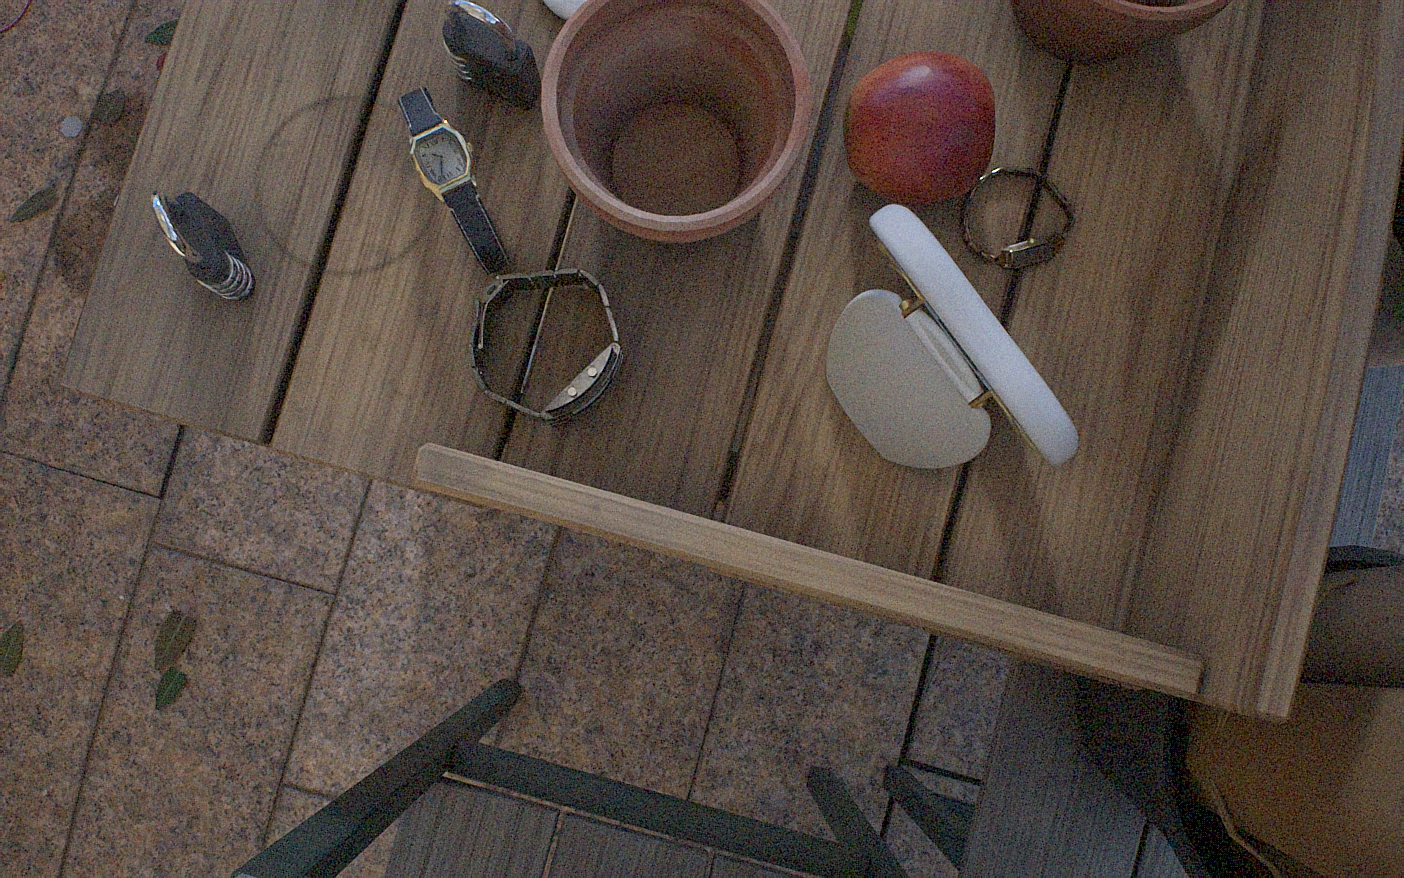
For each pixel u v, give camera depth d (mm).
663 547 485
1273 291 519
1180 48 610
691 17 530
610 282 596
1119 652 484
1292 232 514
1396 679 582
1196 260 601
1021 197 602
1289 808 547
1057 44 589
